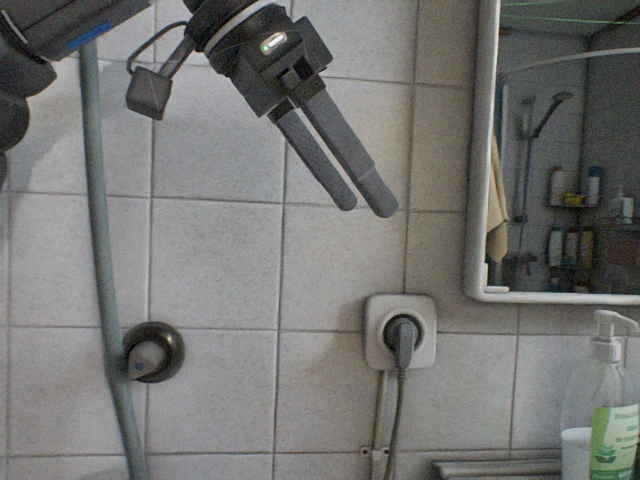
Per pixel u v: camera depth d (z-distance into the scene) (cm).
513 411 54.0
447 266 52.1
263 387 50.6
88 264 47.8
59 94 46.6
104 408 48.8
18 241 46.9
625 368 55.2
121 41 46.9
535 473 52.7
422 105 50.7
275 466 51.2
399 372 49.4
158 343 48.7
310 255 50.3
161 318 49.0
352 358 51.4
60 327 48.0
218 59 28.0
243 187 49.1
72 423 48.6
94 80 42.8
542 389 54.2
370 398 51.9
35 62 31.1
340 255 50.7
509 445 54.3
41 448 48.4
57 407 48.3
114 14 31.5
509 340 53.4
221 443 50.4
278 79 29.7
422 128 50.8
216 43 27.4
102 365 48.5
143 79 26.4
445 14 50.4
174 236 48.6
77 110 46.8
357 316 51.3
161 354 46.4
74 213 47.4
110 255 44.6
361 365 51.6
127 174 47.7
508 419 54.0
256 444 50.8
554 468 53.1
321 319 50.8
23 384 47.8
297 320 50.6
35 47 29.7
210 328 49.6
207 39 27.6
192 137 48.2
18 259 47.0
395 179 50.8
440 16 50.4
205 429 50.1
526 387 54.0
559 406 54.6
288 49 26.8
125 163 47.6
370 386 51.9
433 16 50.3
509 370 53.6
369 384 51.8
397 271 51.4
